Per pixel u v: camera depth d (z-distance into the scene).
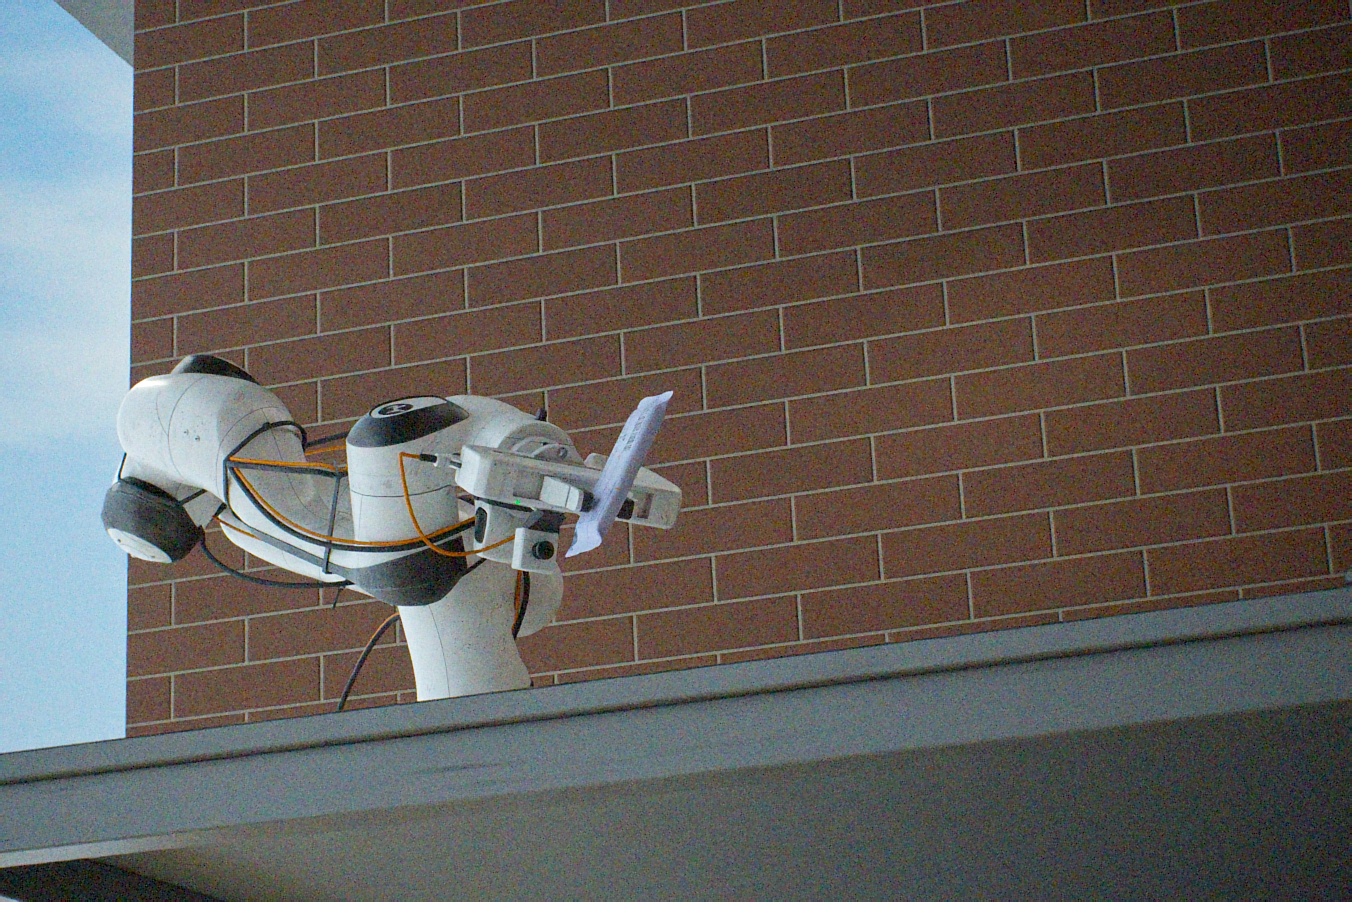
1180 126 3.671
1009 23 3.786
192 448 2.710
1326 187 3.588
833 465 3.684
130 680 3.910
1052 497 3.582
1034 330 3.653
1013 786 2.126
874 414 3.687
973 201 3.729
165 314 4.061
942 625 3.578
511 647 2.753
